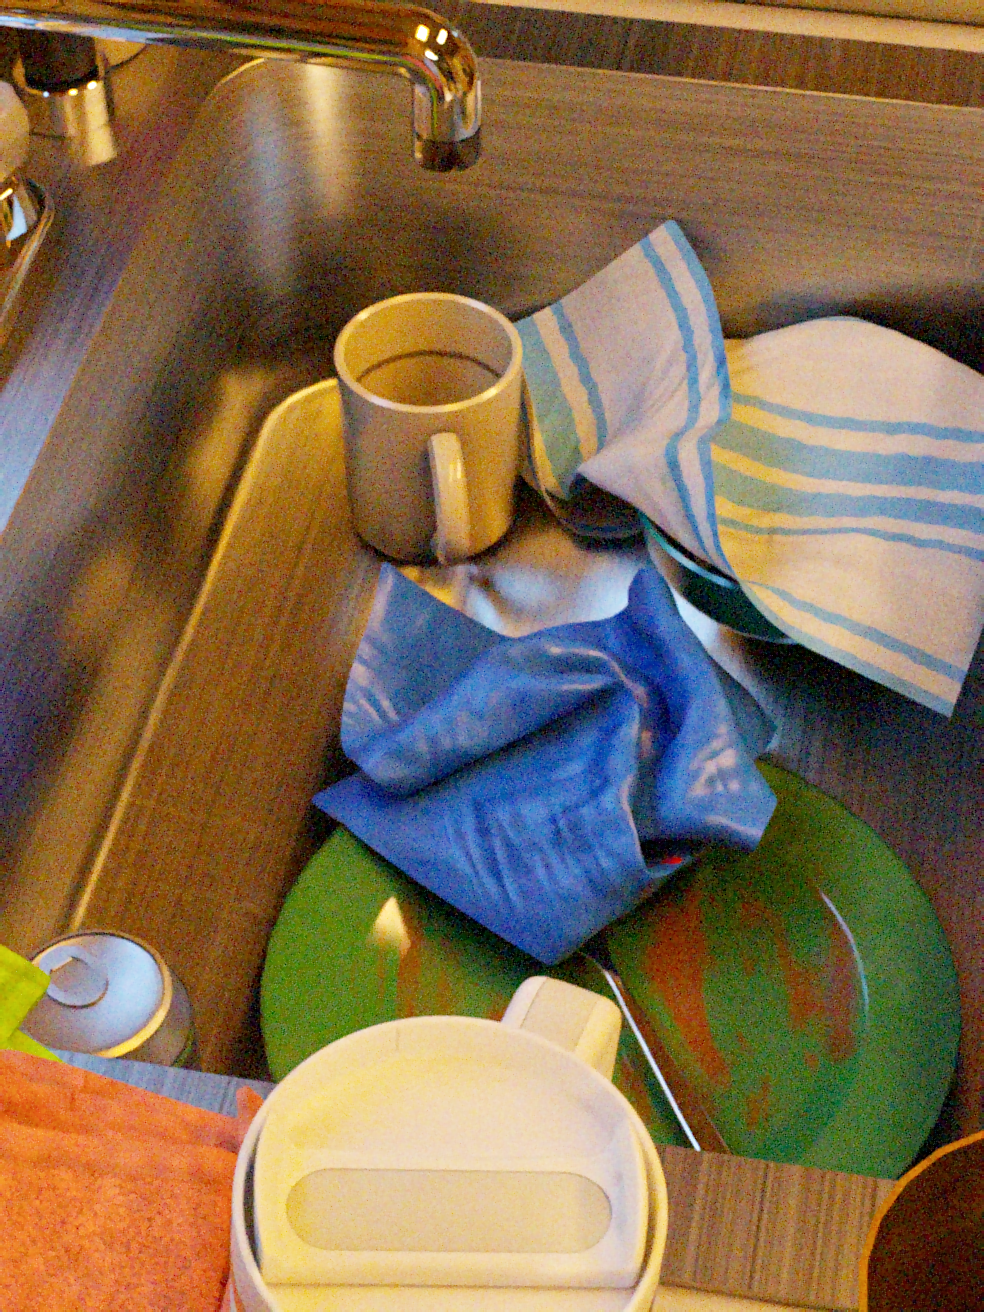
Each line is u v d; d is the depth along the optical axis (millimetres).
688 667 1042
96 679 1056
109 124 1120
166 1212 687
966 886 1059
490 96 1166
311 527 1208
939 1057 977
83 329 1024
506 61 1154
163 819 1086
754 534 1125
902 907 1027
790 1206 748
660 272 1198
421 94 834
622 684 1024
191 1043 887
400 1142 550
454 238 1220
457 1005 1013
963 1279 576
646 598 1079
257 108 1168
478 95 841
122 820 1085
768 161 1162
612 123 1164
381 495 1163
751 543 1120
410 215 1216
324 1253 525
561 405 1217
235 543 1201
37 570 980
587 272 1219
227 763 1107
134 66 1151
